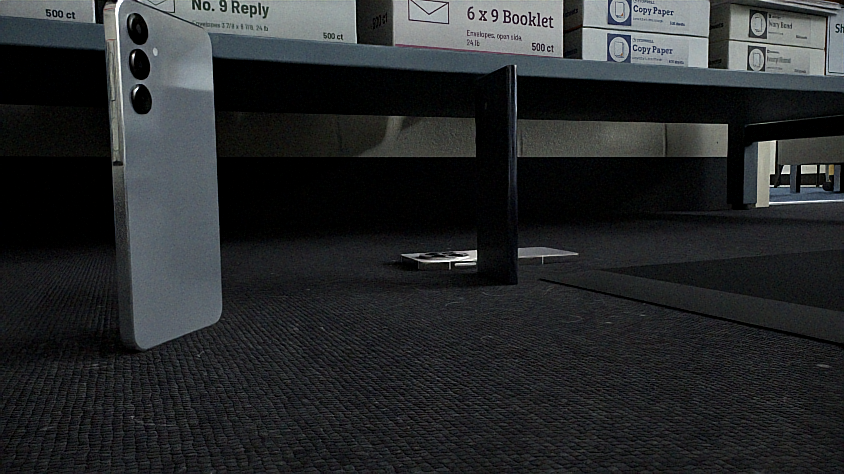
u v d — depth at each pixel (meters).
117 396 0.252
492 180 0.529
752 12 0.993
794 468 0.181
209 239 0.371
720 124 1.673
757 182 1.720
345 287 0.507
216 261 0.378
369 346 0.321
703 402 0.234
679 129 1.620
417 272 0.585
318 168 1.256
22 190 1.064
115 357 0.310
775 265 0.520
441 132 1.362
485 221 0.549
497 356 0.299
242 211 1.204
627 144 1.558
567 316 0.384
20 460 0.195
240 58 0.653
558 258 0.634
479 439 0.203
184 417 0.228
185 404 0.241
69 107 1.089
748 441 0.199
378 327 0.363
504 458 0.189
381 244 0.861
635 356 0.295
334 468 0.184
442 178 1.363
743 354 0.296
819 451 0.192
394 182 1.320
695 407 0.229
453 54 0.745
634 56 0.907
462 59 0.750
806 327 0.333
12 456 0.198
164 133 0.332
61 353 0.320
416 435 0.207
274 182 1.224
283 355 0.307
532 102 1.042
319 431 0.212
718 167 1.671
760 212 1.479
